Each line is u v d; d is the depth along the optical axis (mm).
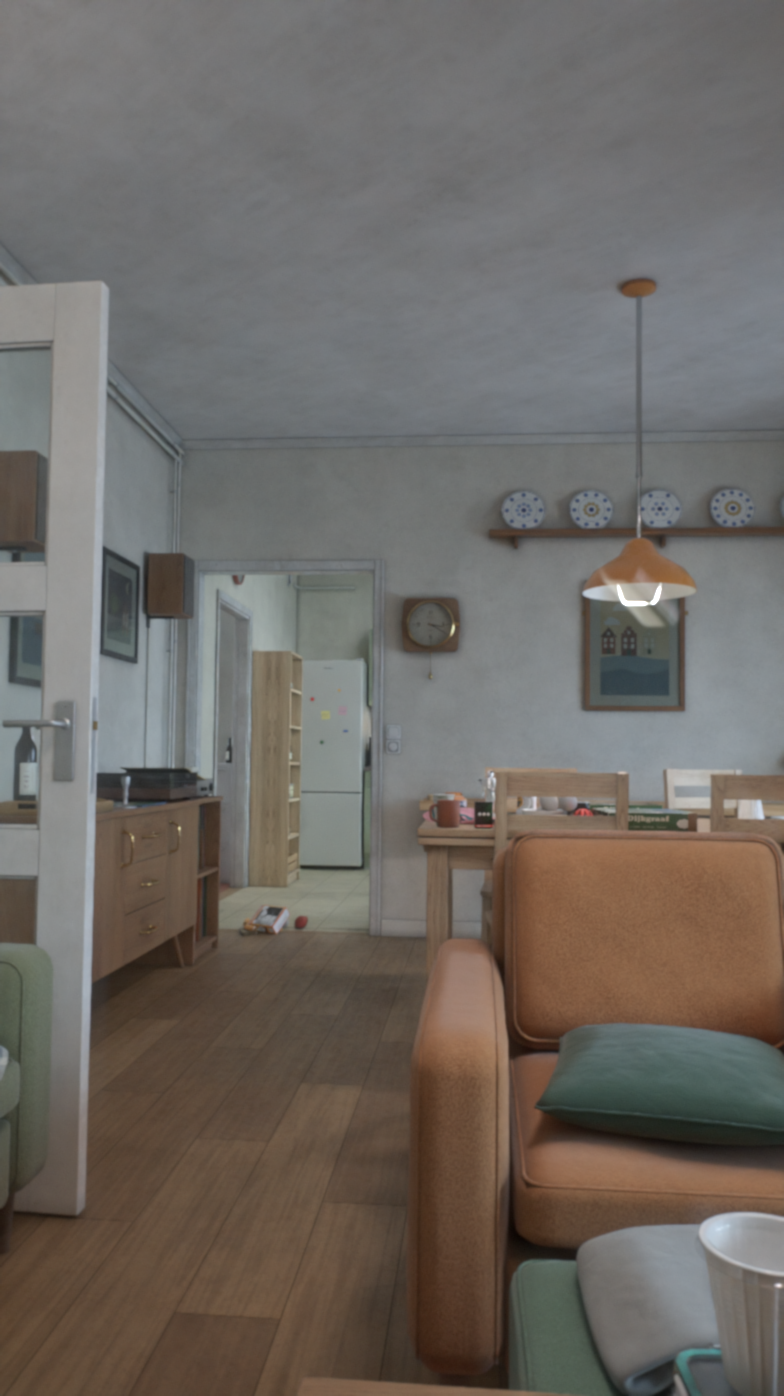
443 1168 1393
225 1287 1891
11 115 2903
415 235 3542
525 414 5362
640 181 3196
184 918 4582
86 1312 1801
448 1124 1395
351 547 5781
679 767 5554
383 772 5698
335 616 9726
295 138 2995
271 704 7797
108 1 2459
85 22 2531
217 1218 2173
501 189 3250
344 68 2688
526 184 3220
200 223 3479
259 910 5800
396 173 3168
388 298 4029
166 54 2643
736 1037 1668
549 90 2767
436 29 2541
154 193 3297
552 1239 1367
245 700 7713
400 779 5688
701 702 5562
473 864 3464
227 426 5615
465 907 5619
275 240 3587
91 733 2220
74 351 2263
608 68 2676
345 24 2527
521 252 3652
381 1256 2016
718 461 5620
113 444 4878
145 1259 1993
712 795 3073
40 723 2162
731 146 3009
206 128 2952
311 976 4587
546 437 5691
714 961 1924
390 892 5660
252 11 2487
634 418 5405
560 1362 1059
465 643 5694
